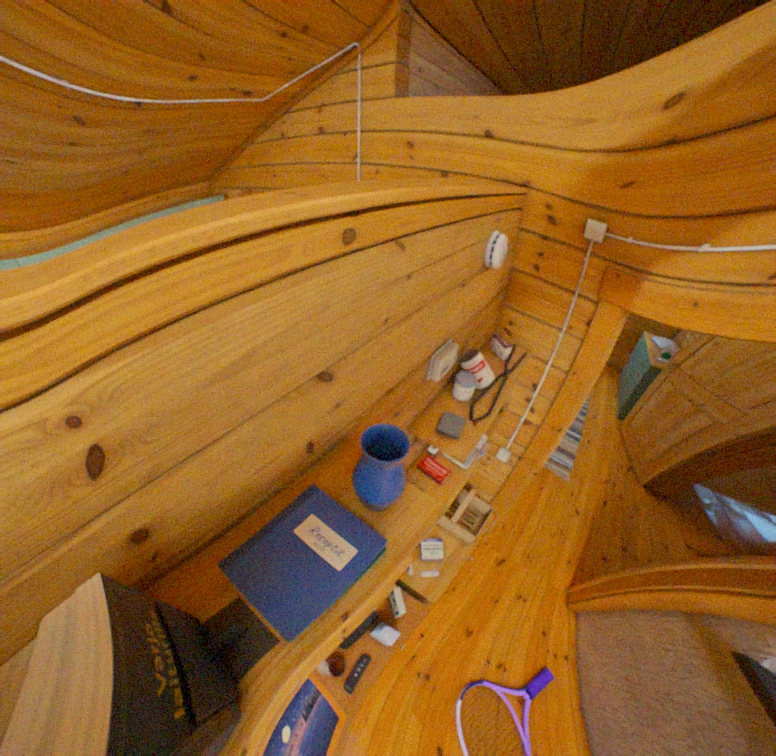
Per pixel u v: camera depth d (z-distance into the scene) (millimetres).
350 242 382
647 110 601
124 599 199
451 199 531
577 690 1284
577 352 1022
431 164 1105
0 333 150
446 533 1638
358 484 441
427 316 654
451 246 605
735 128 574
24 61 714
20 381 163
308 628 326
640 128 615
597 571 1678
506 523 2128
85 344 198
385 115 1106
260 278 307
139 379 249
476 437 828
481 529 1524
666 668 1056
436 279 613
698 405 1876
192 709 192
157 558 343
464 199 567
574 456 2558
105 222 1826
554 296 1009
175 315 254
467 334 952
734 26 537
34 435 182
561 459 2554
